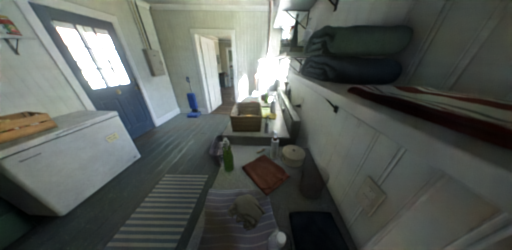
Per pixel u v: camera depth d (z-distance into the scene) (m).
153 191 1.574
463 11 0.231
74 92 1.727
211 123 3.295
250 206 0.534
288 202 0.597
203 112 3.883
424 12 0.288
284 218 0.536
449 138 0.104
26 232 1.187
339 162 0.581
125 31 2.324
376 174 0.393
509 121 0.108
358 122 0.475
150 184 1.669
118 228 1.232
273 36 2.916
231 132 1.151
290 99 1.700
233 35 2.922
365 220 0.427
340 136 0.581
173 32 2.955
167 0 2.504
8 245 1.105
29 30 1.382
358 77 0.322
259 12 2.724
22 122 1.105
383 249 0.362
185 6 2.700
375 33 0.289
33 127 1.157
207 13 2.766
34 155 1.103
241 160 0.840
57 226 1.236
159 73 2.991
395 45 0.289
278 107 1.801
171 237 1.174
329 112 0.686
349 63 0.336
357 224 0.461
